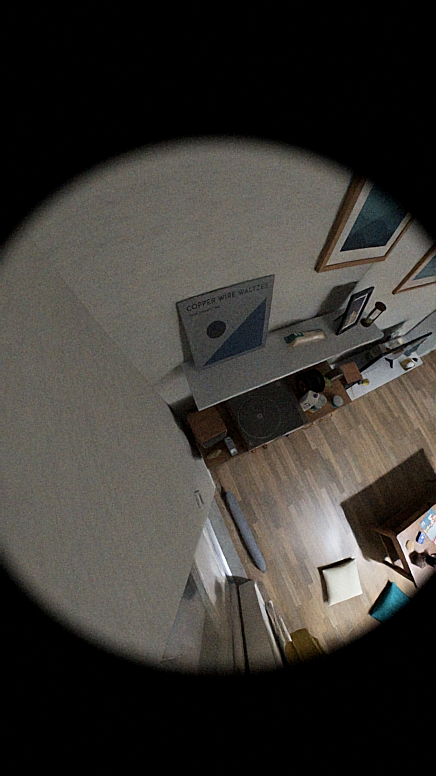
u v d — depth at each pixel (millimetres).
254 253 447
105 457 277
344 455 1921
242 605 1281
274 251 460
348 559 1594
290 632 1398
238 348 746
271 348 803
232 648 862
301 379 1263
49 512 145
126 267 362
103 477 251
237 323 638
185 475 794
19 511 118
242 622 1103
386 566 1541
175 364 780
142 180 237
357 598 1464
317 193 339
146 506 340
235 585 1536
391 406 2078
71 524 163
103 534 200
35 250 244
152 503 371
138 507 310
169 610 240
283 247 456
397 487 1787
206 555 1361
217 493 1840
